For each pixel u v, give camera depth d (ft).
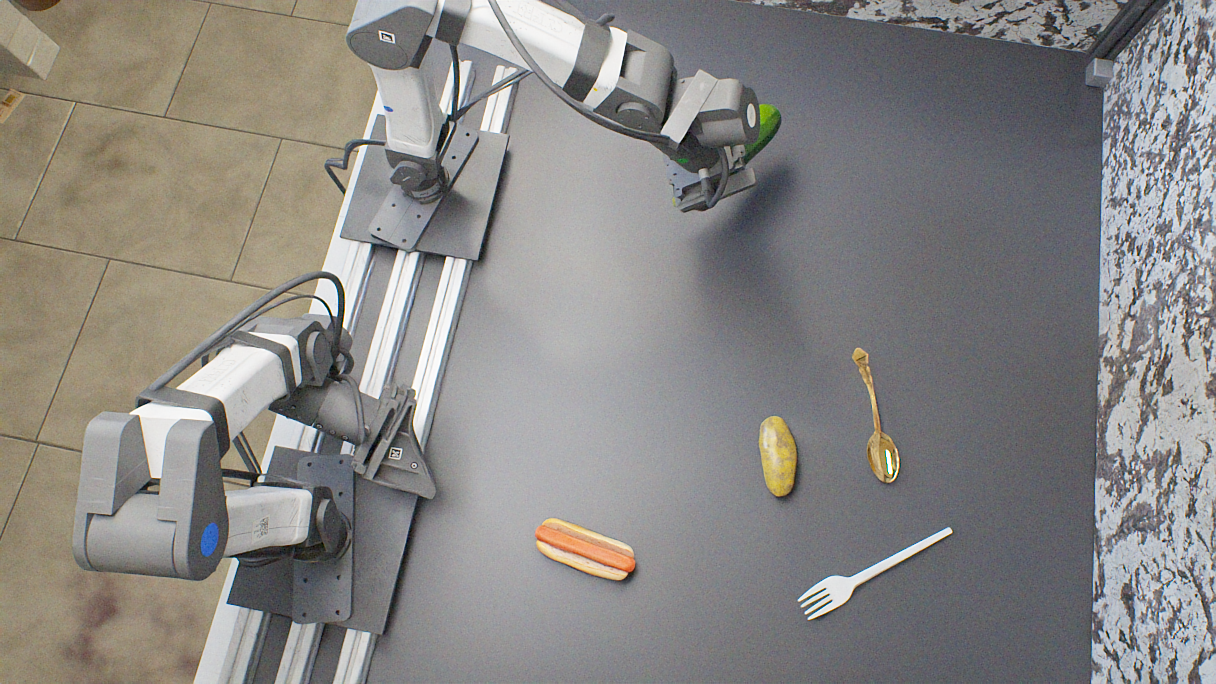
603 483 3.530
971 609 3.365
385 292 3.793
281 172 7.337
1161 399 3.141
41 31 7.796
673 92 2.826
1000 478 3.516
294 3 7.866
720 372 3.665
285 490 2.814
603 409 3.623
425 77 2.896
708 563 3.430
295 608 3.252
